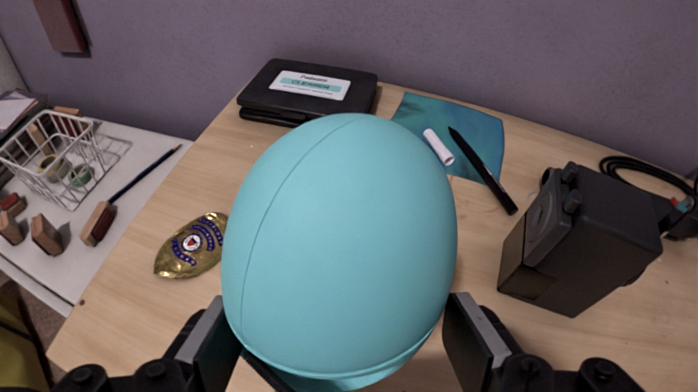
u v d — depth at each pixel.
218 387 0.084
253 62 0.490
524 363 0.066
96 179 0.502
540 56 0.357
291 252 0.070
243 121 0.381
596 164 0.375
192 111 0.609
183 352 0.076
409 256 0.074
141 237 0.271
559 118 0.407
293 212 0.071
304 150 0.077
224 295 0.089
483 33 0.362
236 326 0.085
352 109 0.358
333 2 0.388
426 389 0.207
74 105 0.709
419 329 0.086
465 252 0.281
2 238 0.409
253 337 0.081
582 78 0.355
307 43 0.443
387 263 0.072
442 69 0.416
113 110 0.677
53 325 0.986
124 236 0.270
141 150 0.556
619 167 0.371
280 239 0.071
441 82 0.430
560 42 0.334
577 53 0.335
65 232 0.431
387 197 0.073
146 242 0.268
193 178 0.320
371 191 0.072
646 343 0.221
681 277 0.265
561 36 0.329
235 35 0.460
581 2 0.291
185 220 0.287
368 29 0.404
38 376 0.781
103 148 0.556
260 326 0.077
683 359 0.206
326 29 0.419
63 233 0.430
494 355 0.074
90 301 0.227
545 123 0.421
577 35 0.320
